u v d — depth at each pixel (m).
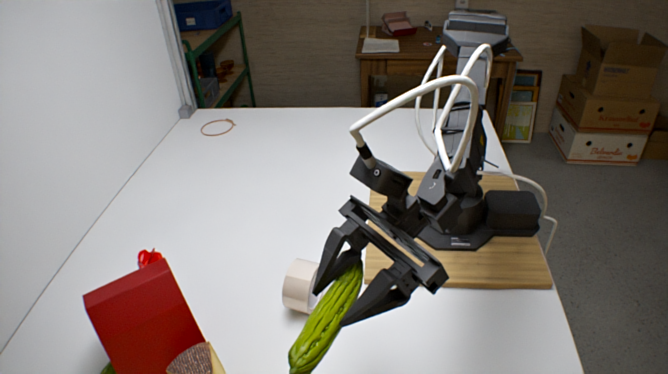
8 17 0.674
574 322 1.648
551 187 2.409
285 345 0.699
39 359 0.670
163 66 1.295
